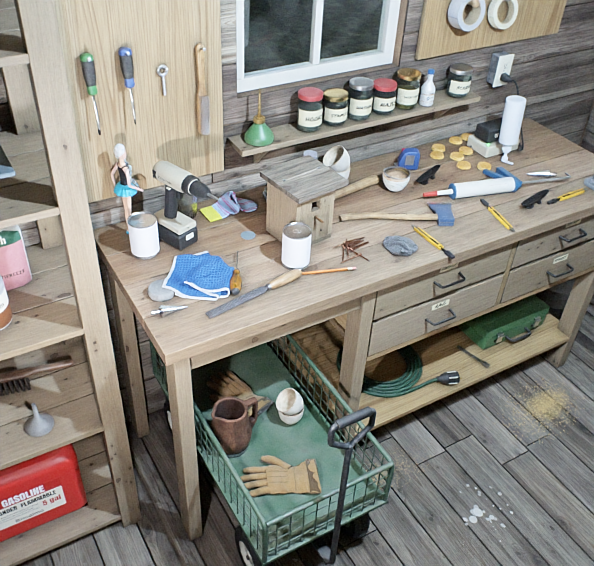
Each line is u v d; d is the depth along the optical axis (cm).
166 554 224.2
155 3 177.2
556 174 241.3
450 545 230.9
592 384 291.1
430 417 273.4
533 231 220.1
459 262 214.0
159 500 239.5
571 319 282.2
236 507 206.6
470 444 263.8
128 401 255.3
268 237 208.2
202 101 196.4
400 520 237.4
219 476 210.3
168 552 224.8
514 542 232.7
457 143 259.8
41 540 218.7
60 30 169.3
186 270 193.6
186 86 194.9
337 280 193.5
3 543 217.4
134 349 232.6
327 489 212.8
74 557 222.2
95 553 223.6
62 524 223.3
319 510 207.0
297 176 196.3
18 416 199.7
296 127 220.6
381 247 206.6
